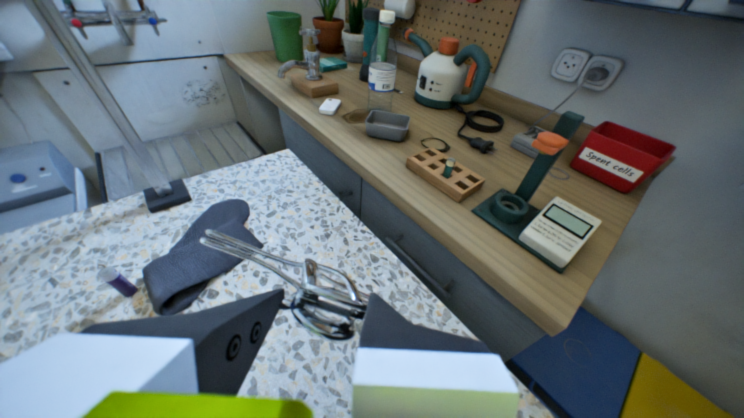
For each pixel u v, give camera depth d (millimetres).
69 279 332
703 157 499
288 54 887
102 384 55
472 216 416
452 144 583
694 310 604
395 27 898
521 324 362
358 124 615
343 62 905
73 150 827
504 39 657
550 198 469
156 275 316
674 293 619
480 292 401
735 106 448
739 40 419
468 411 57
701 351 625
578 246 346
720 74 446
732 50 428
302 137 700
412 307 344
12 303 306
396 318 92
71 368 58
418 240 474
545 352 657
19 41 641
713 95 461
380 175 475
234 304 101
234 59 885
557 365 637
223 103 1017
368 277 371
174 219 418
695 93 475
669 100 502
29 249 358
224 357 83
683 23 454
